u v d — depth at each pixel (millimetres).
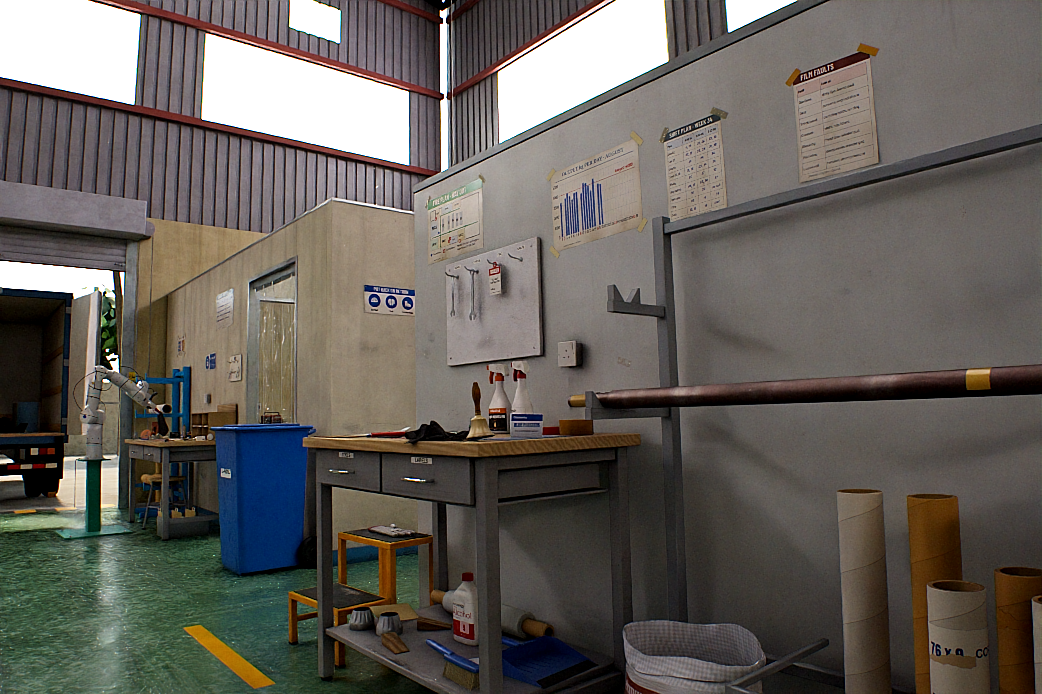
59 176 7603
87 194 7319
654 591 2149
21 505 7792
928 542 1341
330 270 4689
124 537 5634
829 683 1625
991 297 1480
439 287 3149
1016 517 1420
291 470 4424
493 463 1839
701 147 2091
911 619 1571
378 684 2467
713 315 2035
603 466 2339
